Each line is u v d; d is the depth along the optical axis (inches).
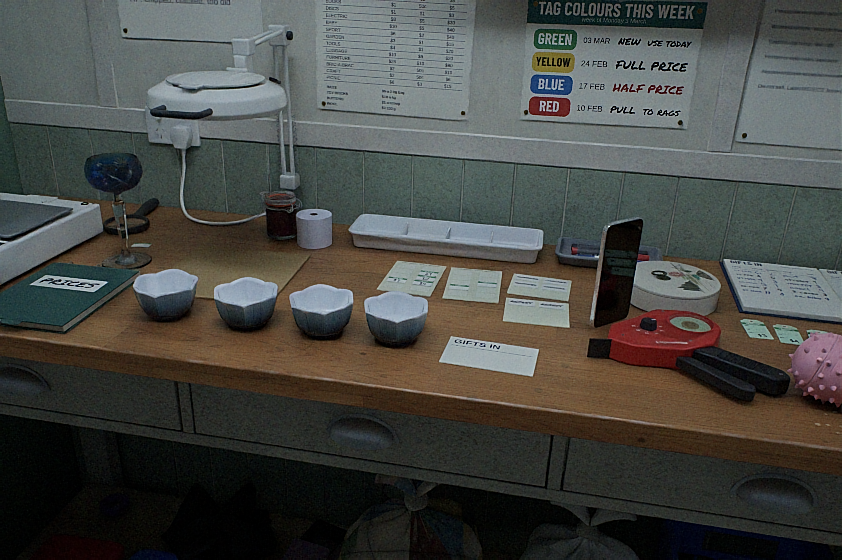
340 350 39.63
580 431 35.13
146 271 48.57
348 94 54.85
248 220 57.60
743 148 50.85
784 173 50.72
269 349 39.49
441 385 36.69
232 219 58.61
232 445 41.78
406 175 56.40
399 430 38.90
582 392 36.50
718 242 53.63
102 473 72.11
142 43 56.60
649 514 37.93
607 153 52.59
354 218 58.72
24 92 60.34
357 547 53.28
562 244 54.42
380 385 36.53
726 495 36.46
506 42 51.20
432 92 53.53
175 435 42.34
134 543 65.42
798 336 42.77
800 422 34.67
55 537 61.86
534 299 46.44
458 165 55.25
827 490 35.23
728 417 34.87
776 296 46.98
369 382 36.73
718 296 45.56
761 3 47.12
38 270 48.17
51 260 49.78
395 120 55.01
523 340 41.34
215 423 41.27
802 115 49.18
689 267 48.38
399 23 52.06
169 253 51.59
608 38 49.69
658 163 52.15
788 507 34.85
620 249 41.55
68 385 42.36
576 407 35.24
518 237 54.93
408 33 52.21
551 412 35.04
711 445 34.01
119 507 68.30
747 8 47.19
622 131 52.02
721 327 43.63
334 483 70.18
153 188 61.32
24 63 59.29
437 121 54.40
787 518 36.29
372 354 39.34
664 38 49.00
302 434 40.33
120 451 74.18
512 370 38.18
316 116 56.13
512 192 55.30
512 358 39.34
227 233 55.64
